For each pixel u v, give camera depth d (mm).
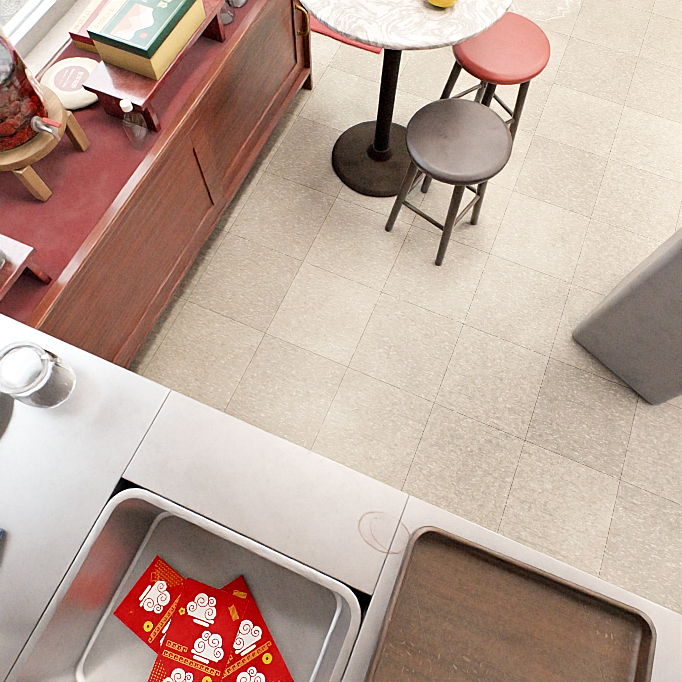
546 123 2064
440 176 1415
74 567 627
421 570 625
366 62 2174
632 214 1909
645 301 1364
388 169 1931
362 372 1668
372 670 566
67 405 701
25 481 664
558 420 1619
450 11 1242
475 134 1456
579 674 587
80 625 688
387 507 658
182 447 682
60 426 691
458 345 1707
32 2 1427
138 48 1165
